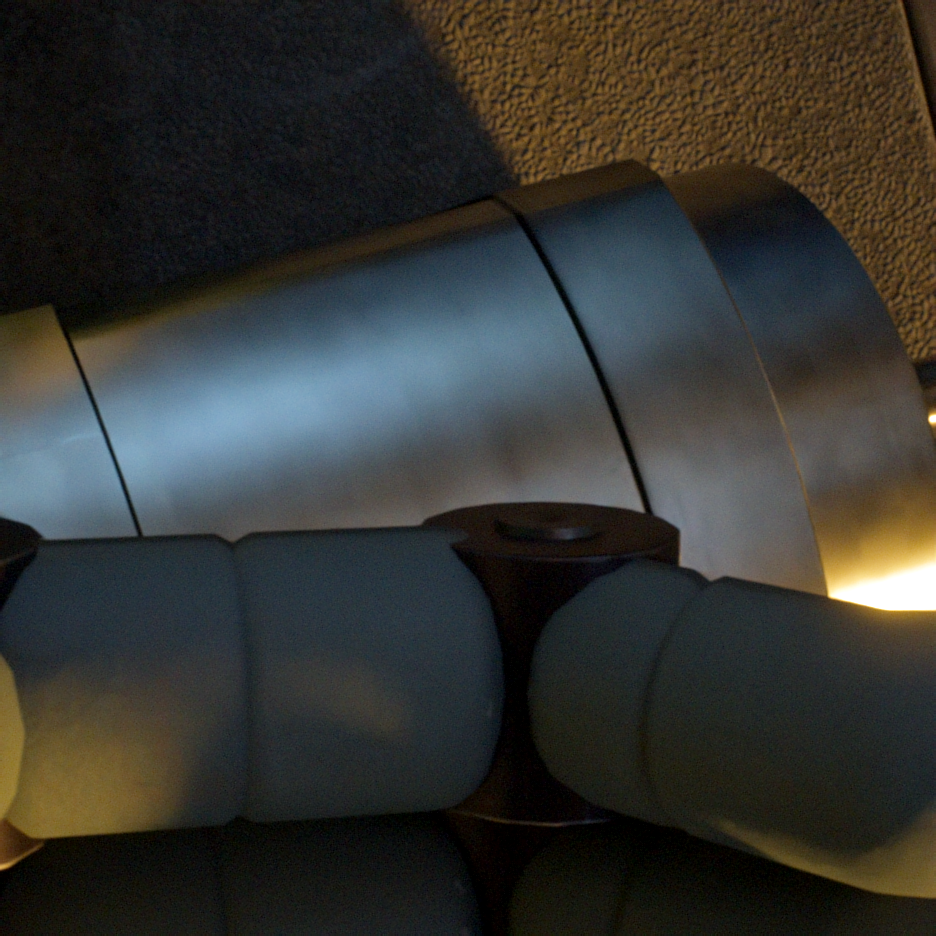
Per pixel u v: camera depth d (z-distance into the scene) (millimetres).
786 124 306
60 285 272
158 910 107
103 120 274
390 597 101
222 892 108
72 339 185
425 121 288
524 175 293
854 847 90
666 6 299
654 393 191
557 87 294
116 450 179
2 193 270
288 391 185
